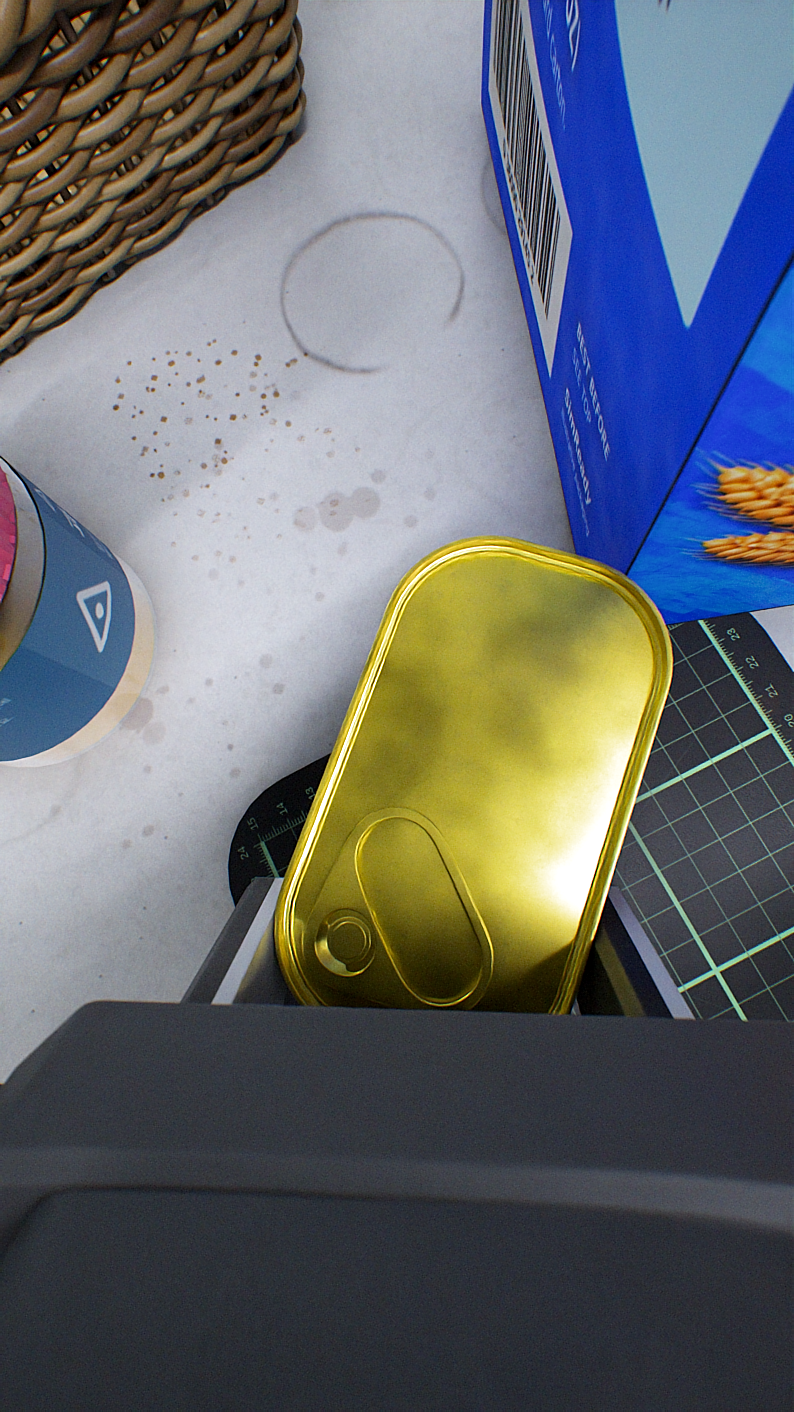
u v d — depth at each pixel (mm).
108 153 238
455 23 291
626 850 218
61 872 237
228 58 240
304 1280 65
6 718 195
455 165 279
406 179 280
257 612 249
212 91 246
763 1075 84
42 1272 67
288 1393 59
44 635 187
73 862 237
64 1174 74
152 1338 62
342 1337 62
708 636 228
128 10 301
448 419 257
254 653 246
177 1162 74
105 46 218
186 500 261
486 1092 82
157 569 256
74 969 230
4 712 192
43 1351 63
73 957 231
